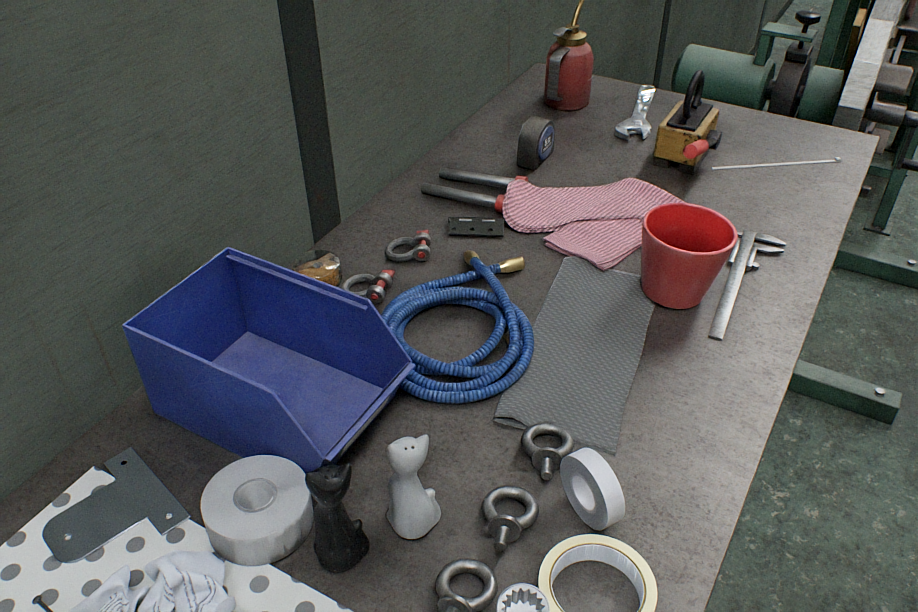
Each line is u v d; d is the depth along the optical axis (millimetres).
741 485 782
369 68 1086
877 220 2582
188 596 673
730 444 822
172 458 815
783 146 1295
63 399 807
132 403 874
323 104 1020
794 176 1224
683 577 707
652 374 900
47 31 670
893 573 1655
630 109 1400
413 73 1187
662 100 1426
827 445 1916
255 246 994
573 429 837
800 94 1933
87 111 727
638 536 739
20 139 679
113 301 823
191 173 862
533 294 1011
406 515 719
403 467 685
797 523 1750
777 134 1326
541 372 901
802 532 1732
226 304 906
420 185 1214
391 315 952
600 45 1850
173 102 810
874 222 2591
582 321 967
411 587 702
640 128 1321
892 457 1887
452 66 1281
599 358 918
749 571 1662
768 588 1632
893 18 1578
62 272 758
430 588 701
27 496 780
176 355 760
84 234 766
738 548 1704
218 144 883
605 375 897
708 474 793
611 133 1334
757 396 873
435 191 1178
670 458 809
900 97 2887
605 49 1888
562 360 916
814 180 1214
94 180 757
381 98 1134
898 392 1965
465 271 1049
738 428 838
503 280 1034
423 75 1213
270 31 899
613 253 1062
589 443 822
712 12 2705
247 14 860
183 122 830
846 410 2001
